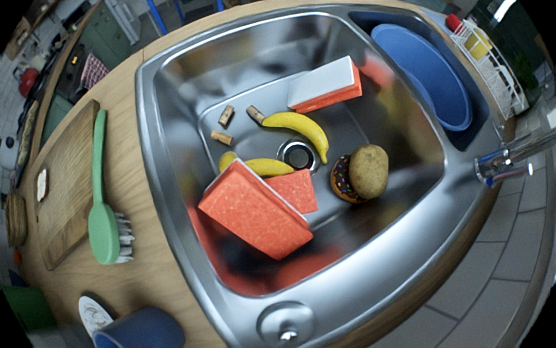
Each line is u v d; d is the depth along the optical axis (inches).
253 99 16.08
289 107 15.92
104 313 5.08
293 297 6.45
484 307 2.49
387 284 6.49
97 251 4.88
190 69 11.02
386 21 12.83
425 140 9.44
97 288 5.94
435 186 7.60
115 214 6.49
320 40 13.16
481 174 7.28
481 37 7.09
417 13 12.50
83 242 6.55
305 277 6.83
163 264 6.69
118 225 6.25
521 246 2.42
